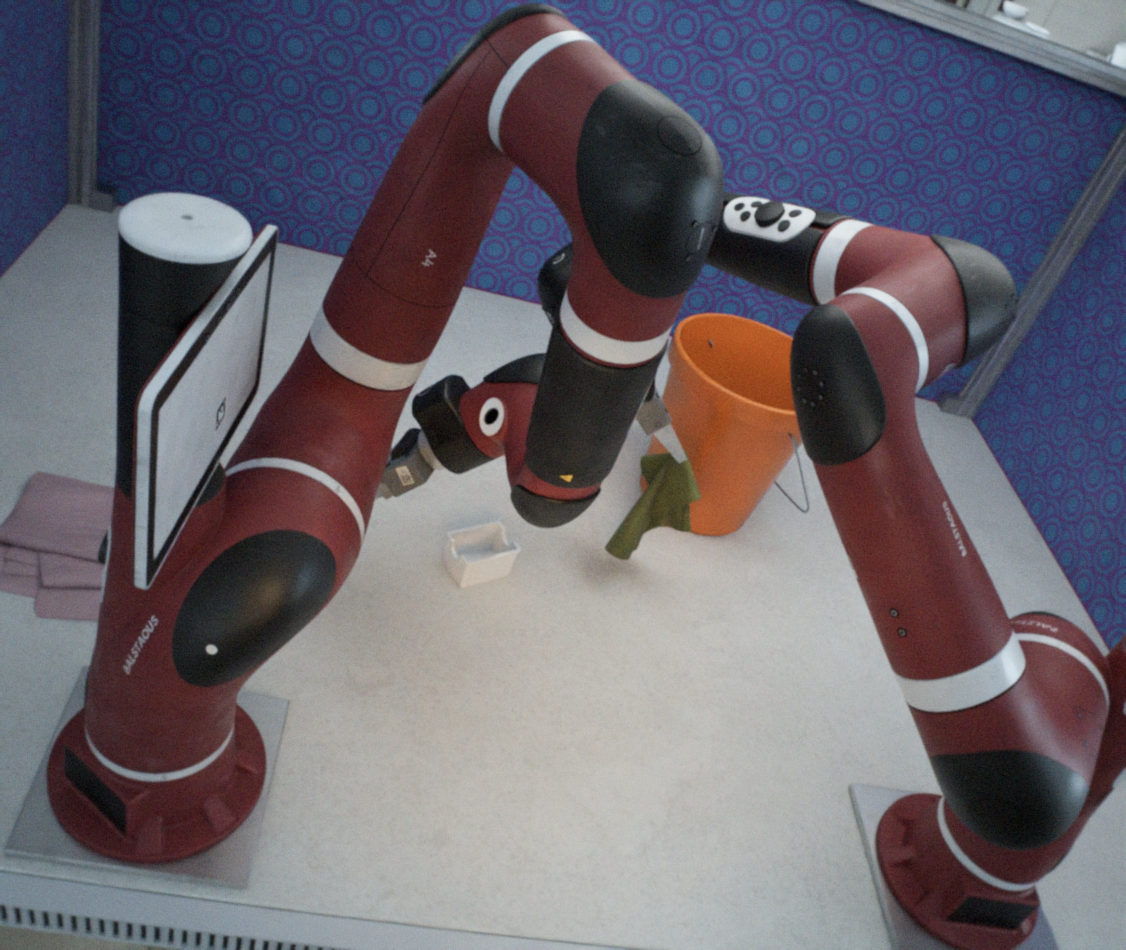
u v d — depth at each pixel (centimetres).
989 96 174.9
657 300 70.3
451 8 162.8
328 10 162.1
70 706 99.5
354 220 185.7
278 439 82.9
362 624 121.0
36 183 160.1
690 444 144.5
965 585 77.2
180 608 74.8
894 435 75.3
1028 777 79.5
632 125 63.4
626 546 134.5
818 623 146.3
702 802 114.9
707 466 144.9
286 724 106.8
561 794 110.2
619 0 163.0
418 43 166.1
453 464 109.7
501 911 97.3
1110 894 121.1
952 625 77.4
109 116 171.3
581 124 64.9
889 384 75.3
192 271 59.8
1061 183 185.7
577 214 67.3
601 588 138.7
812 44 168.5
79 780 90.5
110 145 174.6
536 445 87.9
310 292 177.1
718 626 139.5
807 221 94.7
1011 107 176.3
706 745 121.9
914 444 75.7
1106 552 167.8
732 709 127.9
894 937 106.6
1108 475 171.1
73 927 87.6
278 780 101.3
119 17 161.0
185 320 62.0
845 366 75.6
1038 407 193.8
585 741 117.0
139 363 63.9
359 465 85.9
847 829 117.8
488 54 68.7
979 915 107.8
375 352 83.2
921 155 181.6
